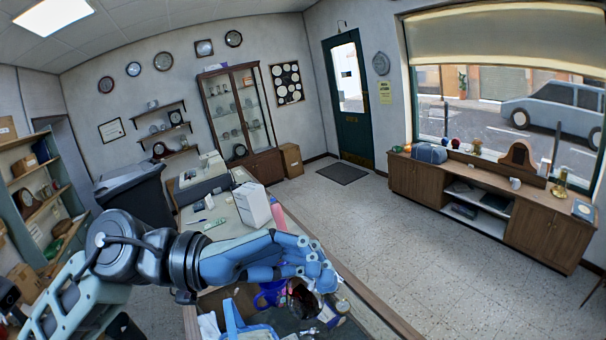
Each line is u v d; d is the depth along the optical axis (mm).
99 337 1117
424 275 1567
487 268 1382
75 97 2223
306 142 4170
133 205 2042
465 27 1469
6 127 830
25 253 917
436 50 1867
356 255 1979
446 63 1827
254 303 595
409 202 2509
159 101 2868
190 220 1288
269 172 3592
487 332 947
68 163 2371
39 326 124
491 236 1619
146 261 182
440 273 1529
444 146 2109
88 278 162
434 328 1147
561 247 919
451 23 1574
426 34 1878
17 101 1111
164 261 190
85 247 173
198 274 191
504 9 1049
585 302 573
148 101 2792
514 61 1199
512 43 1141
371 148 3294
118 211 196
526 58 1085
